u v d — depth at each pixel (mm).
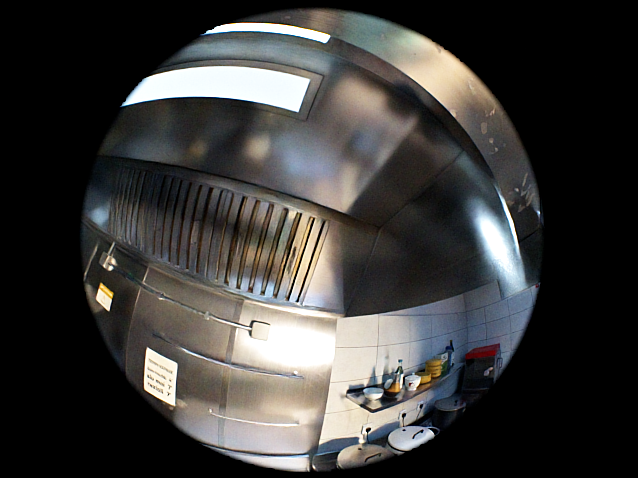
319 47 173
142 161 478
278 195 674
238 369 582
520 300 689
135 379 270
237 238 679
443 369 782
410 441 280
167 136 402
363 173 540
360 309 746
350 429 541
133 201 518
